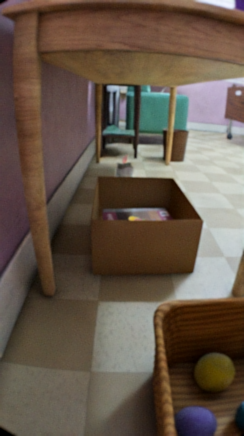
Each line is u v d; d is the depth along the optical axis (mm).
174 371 508
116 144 2873
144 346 578
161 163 2155
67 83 1159
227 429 364
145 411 425
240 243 1023
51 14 410
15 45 424
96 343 580
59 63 648
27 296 707
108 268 810
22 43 423
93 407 428
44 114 858
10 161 611
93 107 2228
